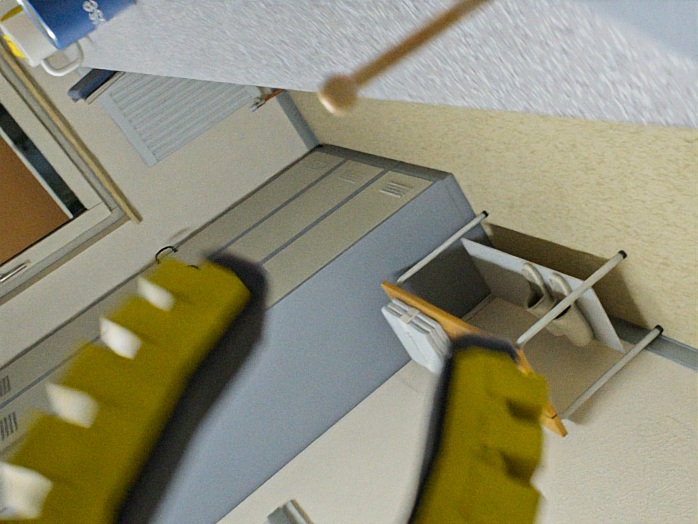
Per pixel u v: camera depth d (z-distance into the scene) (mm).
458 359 156
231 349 155
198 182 3988
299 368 2931
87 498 125
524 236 2928
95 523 123
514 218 2899
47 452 128
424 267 3092
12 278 3789
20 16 1366
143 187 3879
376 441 2837
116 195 3793
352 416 3022
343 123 3723
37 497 124
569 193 2473
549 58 363
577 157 2307
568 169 2388
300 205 3540
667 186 2059
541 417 151
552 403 2405
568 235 2652
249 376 2852
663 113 325
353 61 544
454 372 154
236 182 4071
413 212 3032
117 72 3053
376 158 3601
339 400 3024
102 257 3850
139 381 140
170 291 154
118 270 3892
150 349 145
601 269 2410
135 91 3700
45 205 3812
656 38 139
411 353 2941
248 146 4068
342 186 3487
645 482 2173
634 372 2520
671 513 2063
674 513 2059
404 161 3409
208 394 152
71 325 3661
